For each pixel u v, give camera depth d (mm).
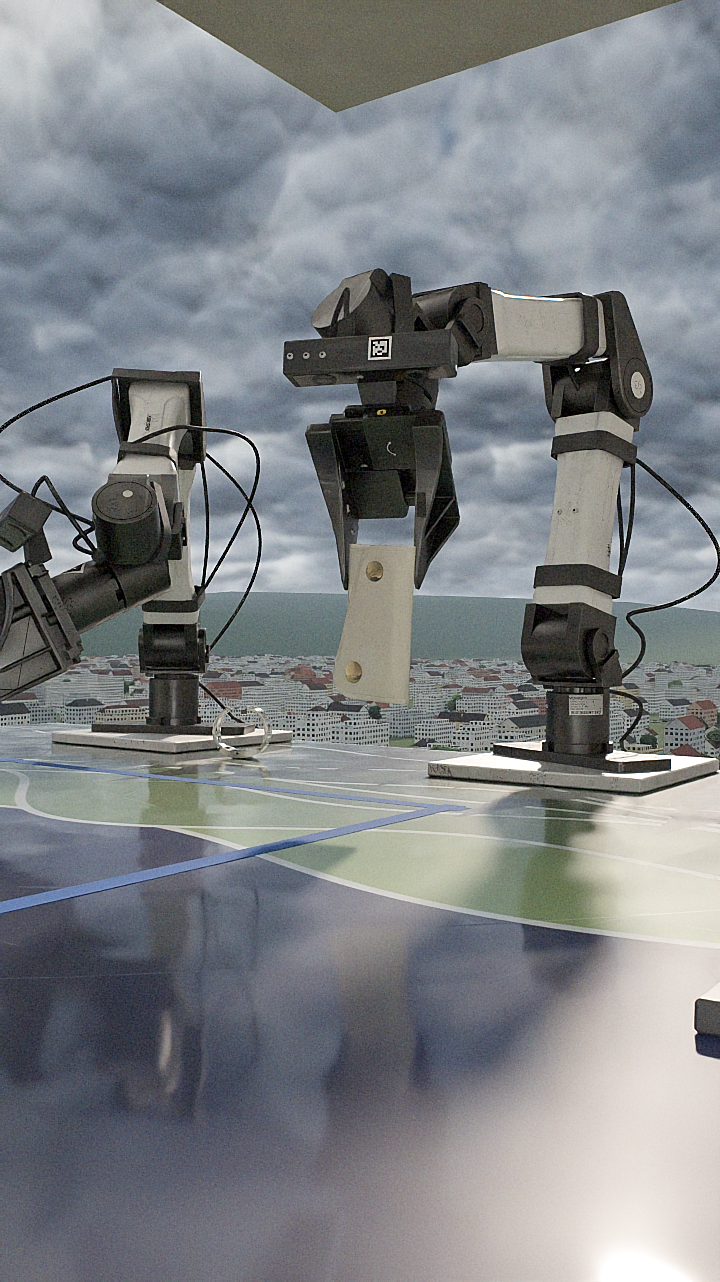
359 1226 243
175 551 1075
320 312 882
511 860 665
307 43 3113
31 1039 357
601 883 602
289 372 814
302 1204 253
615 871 634
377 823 796
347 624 852
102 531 972
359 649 846
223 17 2979
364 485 878
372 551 834
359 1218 247
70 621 979
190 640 1380
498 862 659
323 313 877
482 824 797
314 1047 354
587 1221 246
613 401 1097
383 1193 258
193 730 1392
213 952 462
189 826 778
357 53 3166
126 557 988
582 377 1117
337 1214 249
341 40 3096
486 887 591
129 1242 235
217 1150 280
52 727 1647
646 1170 270
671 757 1149
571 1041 360
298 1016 383
